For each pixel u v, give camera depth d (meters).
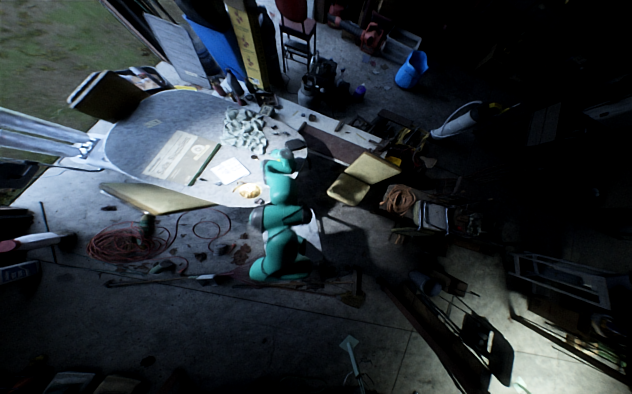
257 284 1.466
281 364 1.418
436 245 1.913
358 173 1.230
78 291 1.206
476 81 2.501
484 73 2.570
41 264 1.184
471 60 2.466
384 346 1.631
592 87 2.312
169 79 1.552
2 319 1.105
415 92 2.201
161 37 1.258
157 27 1.201
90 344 1.180
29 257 1.176
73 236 1.230
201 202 0.944
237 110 0.872
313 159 1.750
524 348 1.991
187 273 1.365
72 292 1.198
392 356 1.634
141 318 1.261
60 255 1.213
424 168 2.052
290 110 1.305
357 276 1.586
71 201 1.270
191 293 1.352
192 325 1.323
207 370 1.303
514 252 2.176
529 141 1.958
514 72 2.458
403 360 1.652
